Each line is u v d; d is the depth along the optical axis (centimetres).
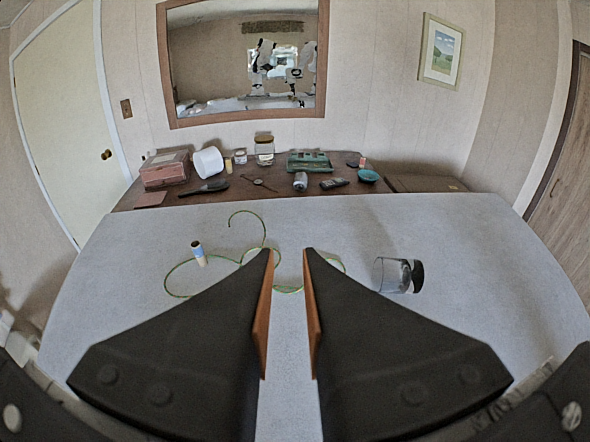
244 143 116.2
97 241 57.3
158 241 59.2
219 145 114.7
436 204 76.2
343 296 5.6
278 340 39.6
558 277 42.6
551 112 54.7
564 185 67.0
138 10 55.5
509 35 58.5
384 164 134.6
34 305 78.5
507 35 60.0
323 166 107.6
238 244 59.5
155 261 53.3
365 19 77.0
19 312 59.3
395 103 108.5
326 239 61.5
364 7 72.4
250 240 60.8
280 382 33.0
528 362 26.0
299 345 38.9
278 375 34.1
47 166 91.7
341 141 122.0
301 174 90.2
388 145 126.0
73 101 73.9
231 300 5.4
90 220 130.4
